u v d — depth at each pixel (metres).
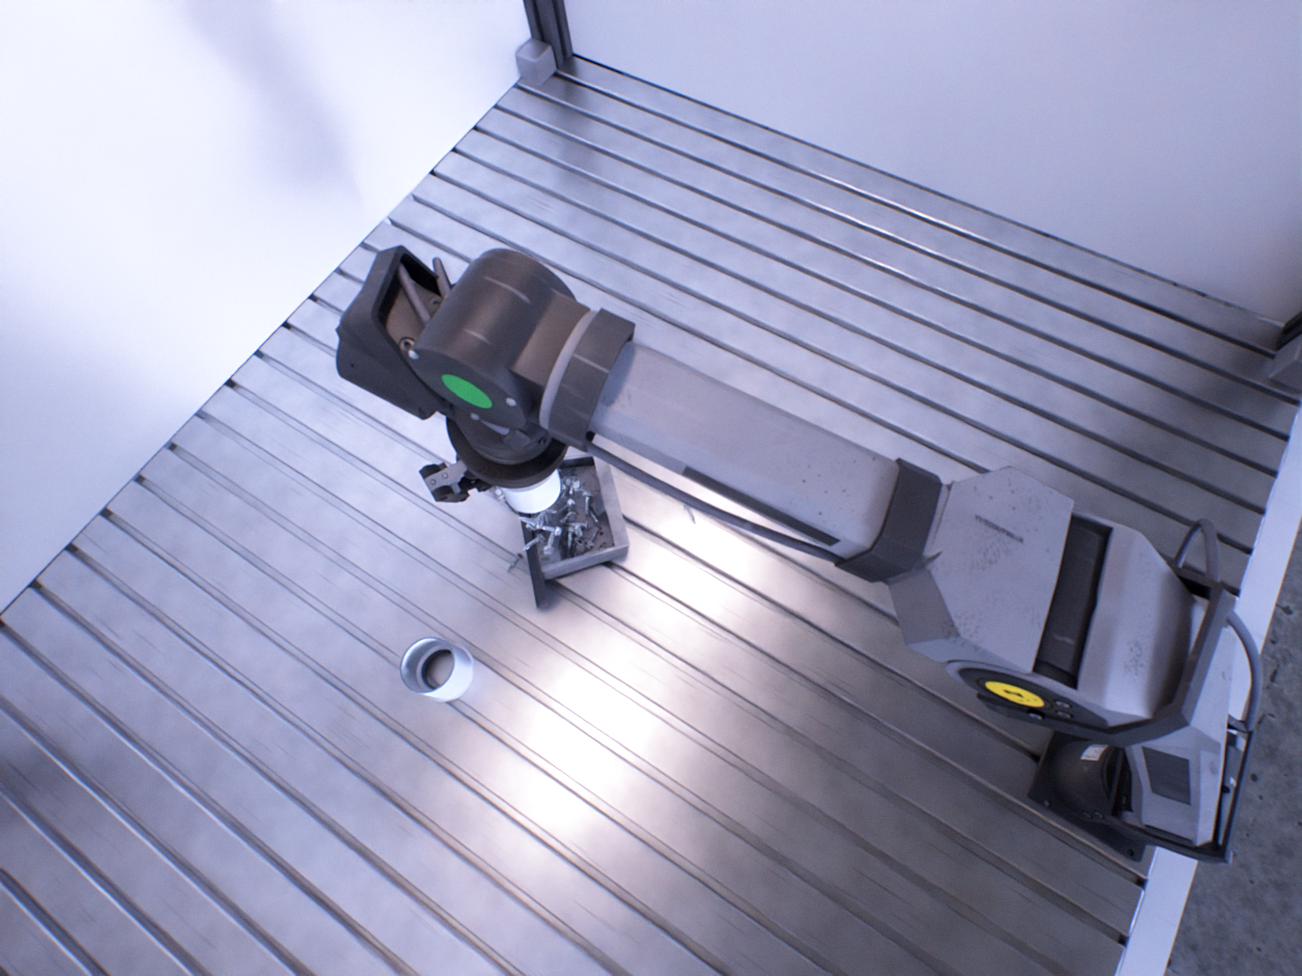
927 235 0.805
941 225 0.815
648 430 0.271
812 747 0.605
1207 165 0.648
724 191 0.849
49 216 0.561
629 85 0.933
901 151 0.812
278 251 0.756
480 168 0.887
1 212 0.533
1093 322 0.755
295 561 0.688
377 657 0.645
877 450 0.701
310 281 0.812
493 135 0.917
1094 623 0.272
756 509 0.284
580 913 0.555
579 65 0.954
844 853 0.561
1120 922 0.533
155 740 0.626
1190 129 0.631
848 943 0.537
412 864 0.575
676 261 0.810
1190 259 0.730
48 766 0.623
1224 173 0.645
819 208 0.835
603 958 0.552
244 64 0.633
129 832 0.597
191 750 0.621
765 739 0.599
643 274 0.805
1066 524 0.282
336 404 0.759
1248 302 0.735
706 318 0.776
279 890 0.573
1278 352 0.715
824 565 0.657
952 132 0.758
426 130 0.853
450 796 0.594
